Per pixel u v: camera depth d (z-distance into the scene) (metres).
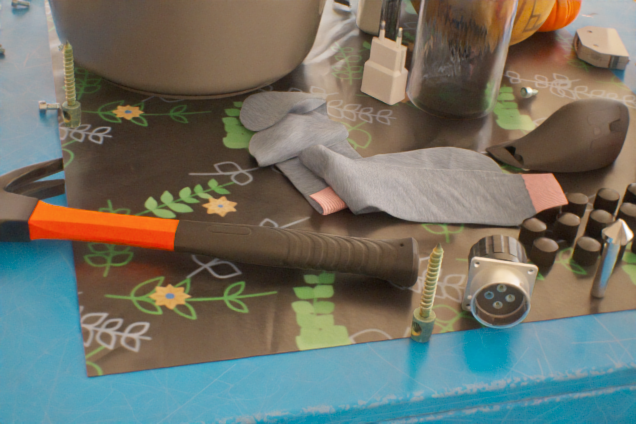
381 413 0.595
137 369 0.593
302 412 0.577
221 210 0.735
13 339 0.607
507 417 0.629
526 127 0.877
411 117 0.876
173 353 0.607
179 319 0.632
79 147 0.792
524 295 0.627
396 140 0.840
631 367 0.633
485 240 0.666
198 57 0.821
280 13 0.824
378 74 0.886
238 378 0.594
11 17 0.981
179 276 0.668
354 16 1.047
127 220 0.676
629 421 0.667
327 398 0.587
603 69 0.989
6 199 0.682
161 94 0.859
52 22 0.977
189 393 0.581
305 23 0.864
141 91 0.869
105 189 0.746
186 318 0.634
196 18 0.793
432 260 0.597
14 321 0.620
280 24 0.833
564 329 0.655
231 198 0.749
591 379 0.629
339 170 0.754
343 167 0.757
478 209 0.758
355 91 0.908
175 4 0.783
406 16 1.058
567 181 0.808
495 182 0.790
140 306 0.640
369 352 0.622
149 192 0.747
